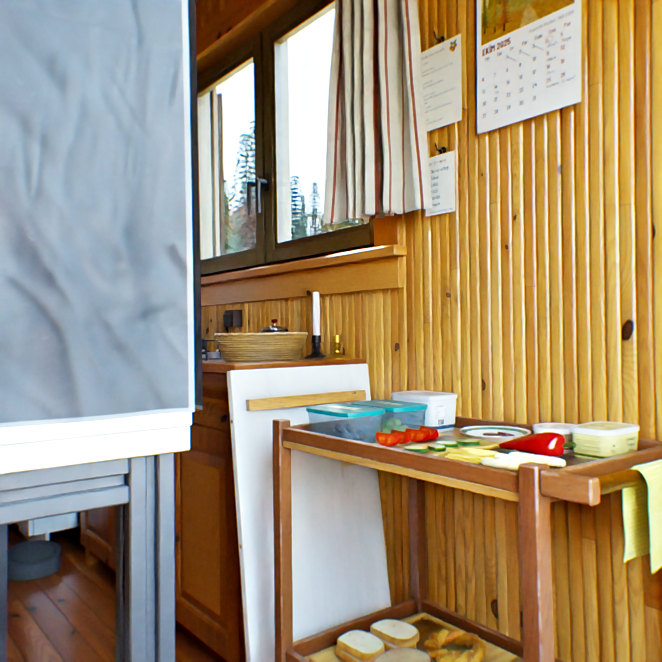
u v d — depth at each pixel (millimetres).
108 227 501
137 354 516
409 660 1339
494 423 1500
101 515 2513
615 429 1166
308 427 1494
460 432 1386
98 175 498
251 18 2431
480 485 1002
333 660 1416
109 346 500
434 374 1707
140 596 532
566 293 1400
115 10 508
